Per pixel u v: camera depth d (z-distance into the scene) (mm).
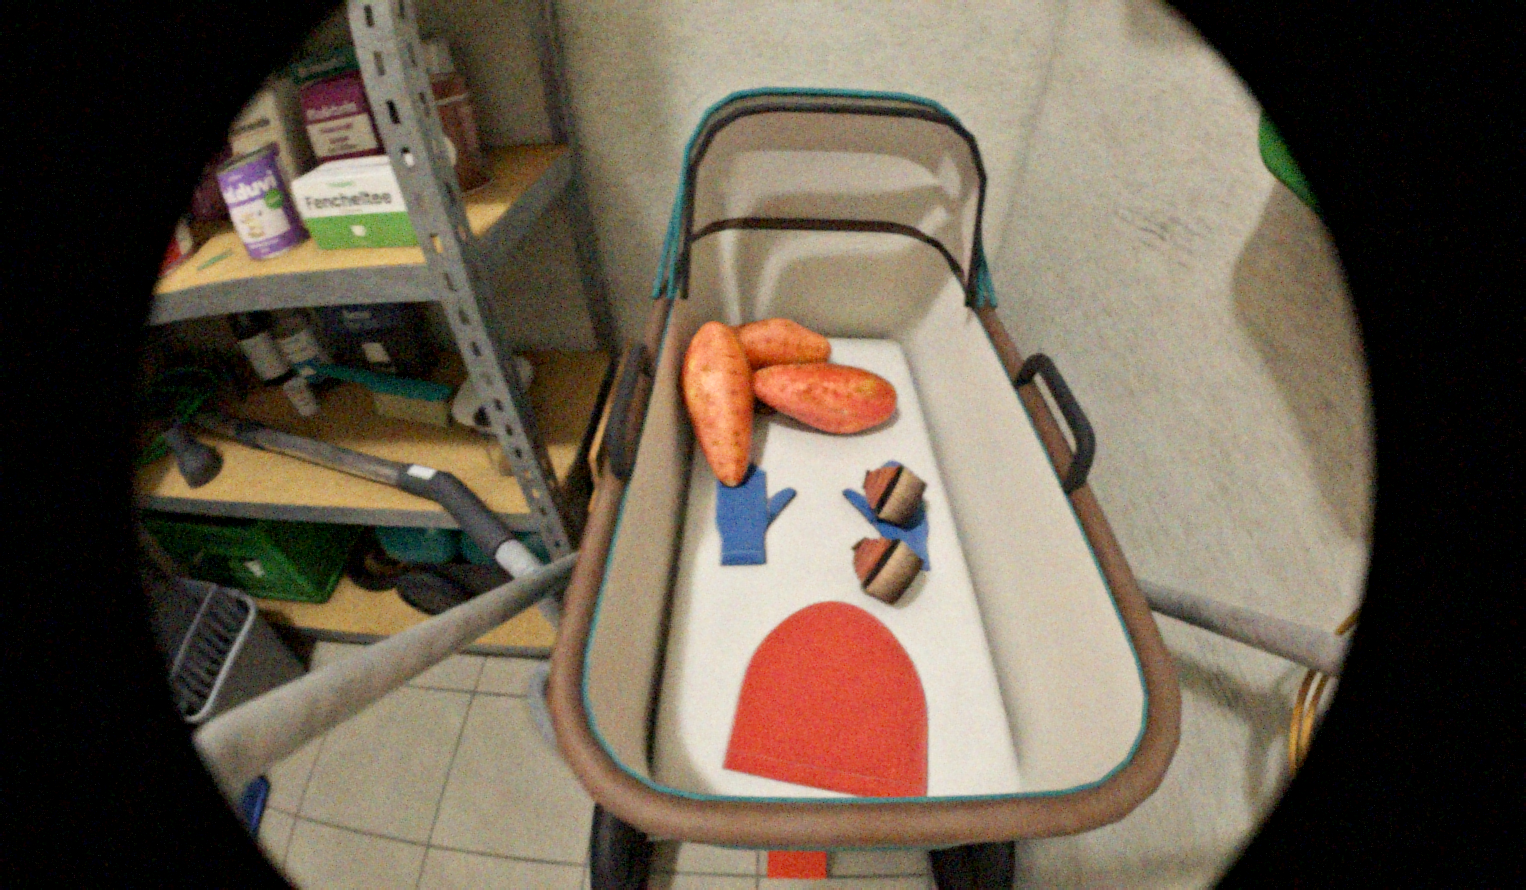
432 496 732
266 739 149
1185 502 463
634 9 650
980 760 441
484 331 527
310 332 870
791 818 265
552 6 615
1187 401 462
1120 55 517
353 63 590
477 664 1126
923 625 530
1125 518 552
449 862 860
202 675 791
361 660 210
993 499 557
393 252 495
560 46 657
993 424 567
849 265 821
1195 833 399
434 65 600
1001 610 522
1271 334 364
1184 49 411
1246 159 367
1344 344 292
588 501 1044
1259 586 373
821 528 613
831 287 847
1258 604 372
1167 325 487
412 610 1102
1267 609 363
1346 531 293
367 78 357
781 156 707
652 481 512
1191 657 442
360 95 520
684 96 731
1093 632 379
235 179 436
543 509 749
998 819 262
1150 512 512
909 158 668
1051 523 448
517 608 351
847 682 482
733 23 662
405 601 1040
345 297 499
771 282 843
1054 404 705
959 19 645
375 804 916
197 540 952
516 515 745
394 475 744
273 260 500
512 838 897
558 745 291
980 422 599
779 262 821
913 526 604
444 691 1081
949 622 533
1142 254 520
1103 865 525
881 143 651
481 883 841
